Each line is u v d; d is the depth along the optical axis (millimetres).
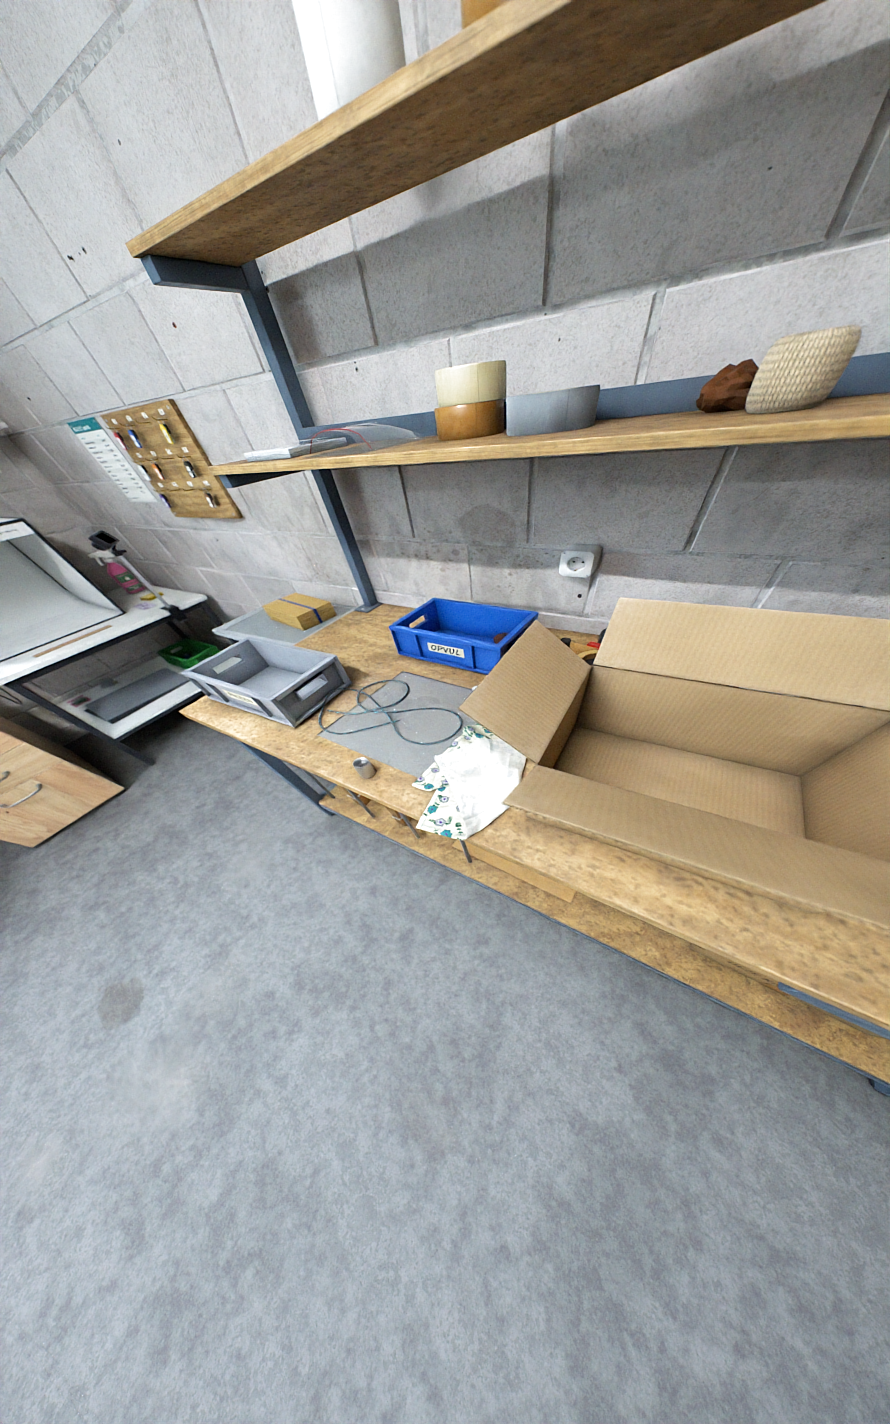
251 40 474
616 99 397
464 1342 661
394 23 356
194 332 817
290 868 1399
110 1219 810
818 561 639
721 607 479
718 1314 655
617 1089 875
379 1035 998
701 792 569
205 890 1369
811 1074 859
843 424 324
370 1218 773
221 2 462
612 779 605
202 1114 919
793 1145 785
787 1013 827
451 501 858
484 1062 935
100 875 1466
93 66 562
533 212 481
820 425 330
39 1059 1039
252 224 507
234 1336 689
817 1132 795
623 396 536
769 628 462
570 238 484
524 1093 886
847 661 436
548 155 443
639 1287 683
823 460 538
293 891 1329
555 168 450
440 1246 739
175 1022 1070
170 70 526
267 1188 819
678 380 498
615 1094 869
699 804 554
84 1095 970
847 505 564
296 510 1112
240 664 936
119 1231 796
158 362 921
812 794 523
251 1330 692
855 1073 853
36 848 1601
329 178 432
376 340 677
